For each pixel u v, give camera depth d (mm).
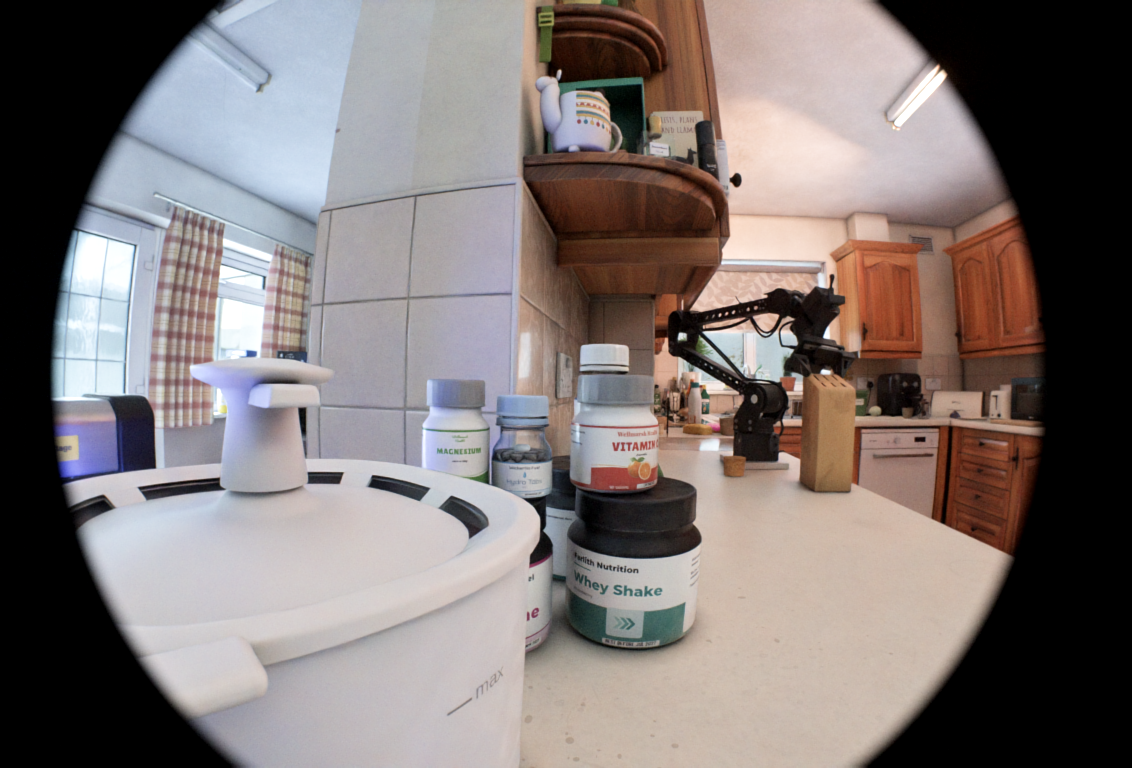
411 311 583
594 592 291
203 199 2261
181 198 2099
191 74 1379
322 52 1425
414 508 182
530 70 614
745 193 2746
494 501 177
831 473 710
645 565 279
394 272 590
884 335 2603
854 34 1203
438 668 98
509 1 575
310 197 2837
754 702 214
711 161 653
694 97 758
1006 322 1972
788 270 3103
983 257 2138
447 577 99
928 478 2280
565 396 873
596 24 648
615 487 301
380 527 146
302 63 1470
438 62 596
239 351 2693
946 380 2758
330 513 147
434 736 96
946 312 2769
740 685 232
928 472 2281
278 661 65
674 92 766
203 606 82
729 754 175
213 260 2270
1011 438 1706
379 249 596
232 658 55
